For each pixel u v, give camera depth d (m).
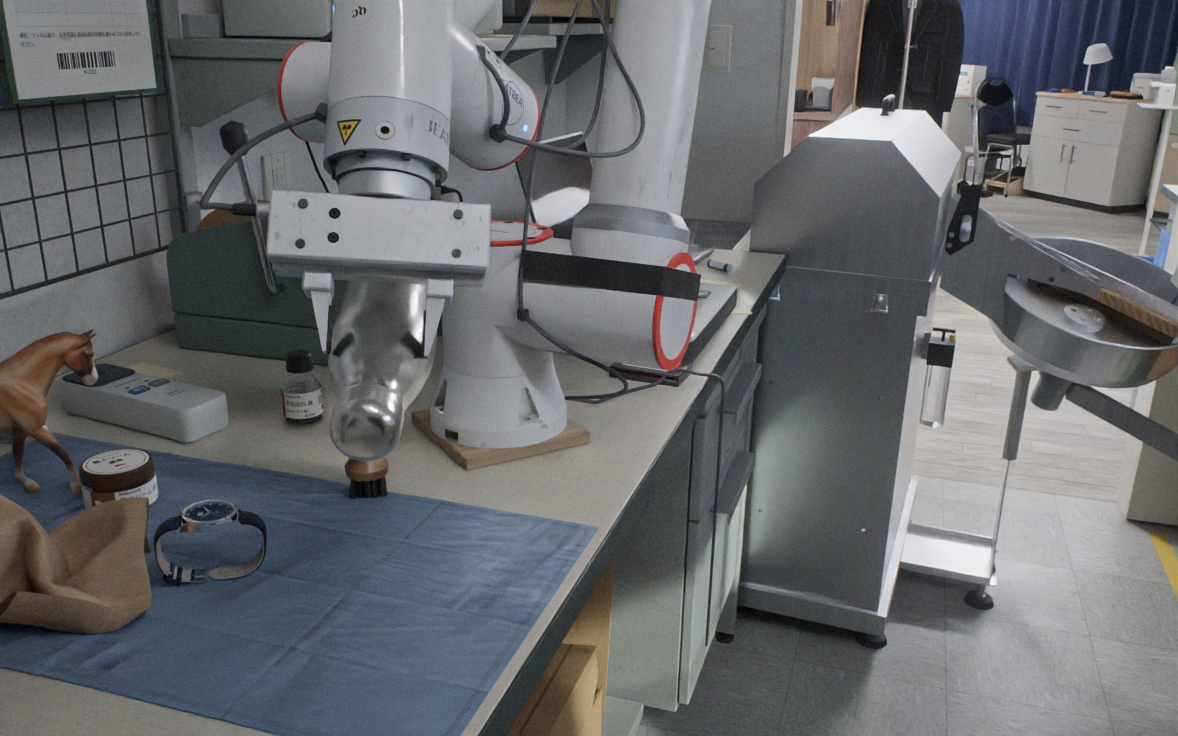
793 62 2.800
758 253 2.002
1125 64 7.606
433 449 1.074
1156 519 2.811
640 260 0.947
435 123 0.639
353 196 0.625
